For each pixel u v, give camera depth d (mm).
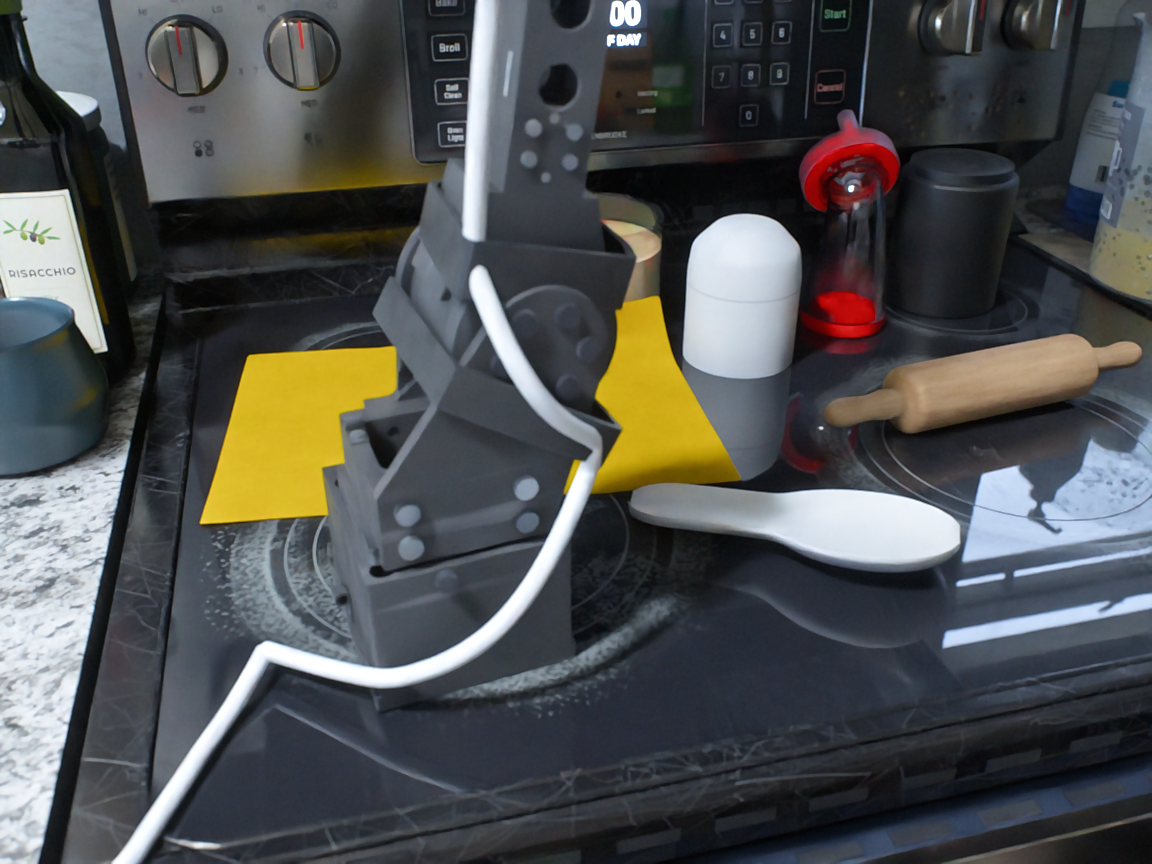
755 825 457
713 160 835
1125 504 577
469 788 405
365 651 455
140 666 463
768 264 673
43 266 647
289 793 403
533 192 386
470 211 356
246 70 723
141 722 434
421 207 827
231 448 627
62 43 808
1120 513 569
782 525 538
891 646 476
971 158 786
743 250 674
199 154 736
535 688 453
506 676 459
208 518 561
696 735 429
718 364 708
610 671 462
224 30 710
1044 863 479
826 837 476
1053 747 485
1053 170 1093
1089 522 562
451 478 401
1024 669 463
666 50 787
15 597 508
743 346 697
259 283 827
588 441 402
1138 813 484
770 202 921
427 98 758
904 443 634
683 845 451
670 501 568
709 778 415
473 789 405
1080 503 578
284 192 763
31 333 643
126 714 438
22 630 487
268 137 745
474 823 393
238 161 746
